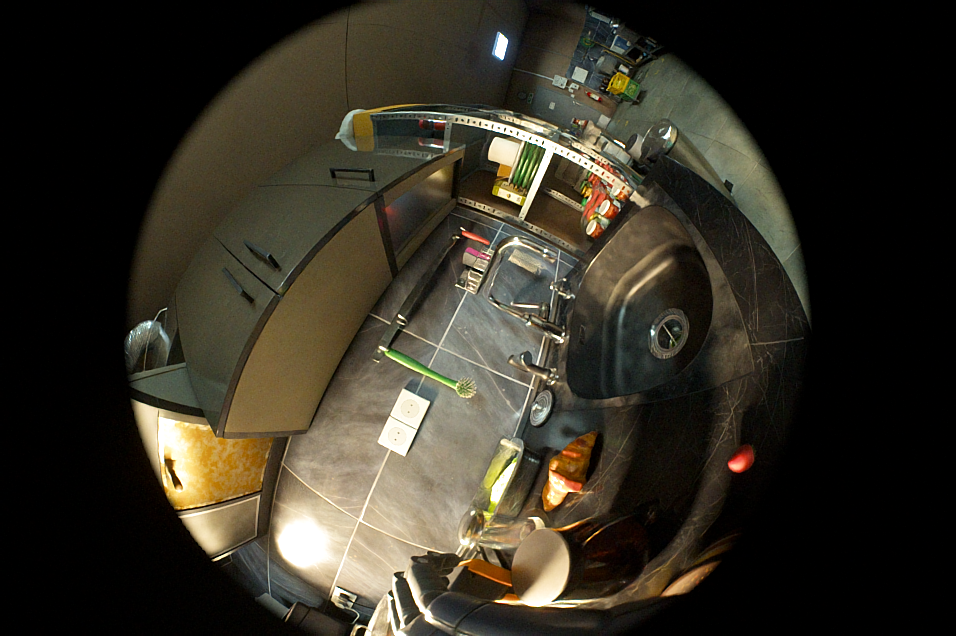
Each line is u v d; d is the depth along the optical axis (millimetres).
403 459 428
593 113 2150
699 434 77
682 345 259
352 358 510
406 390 496
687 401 110
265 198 317
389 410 474
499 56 1120
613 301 525
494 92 2186
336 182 349
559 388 427
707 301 198
